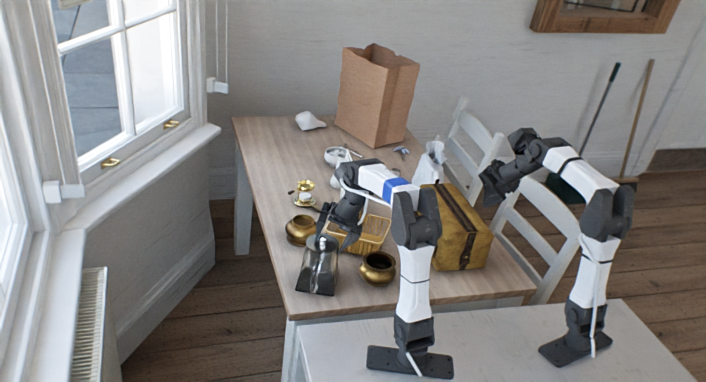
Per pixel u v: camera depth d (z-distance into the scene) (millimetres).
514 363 1494
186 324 2454
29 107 1430
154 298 2334
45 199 1544
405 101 2334
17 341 1294
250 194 2643
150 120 2060
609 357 1548
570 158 1465
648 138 3775
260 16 2722
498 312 1644
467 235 1692
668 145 3899
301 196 1980
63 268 1555
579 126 3608
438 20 2958
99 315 1526
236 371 2279
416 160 2330
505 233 3250
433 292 1681
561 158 1475
